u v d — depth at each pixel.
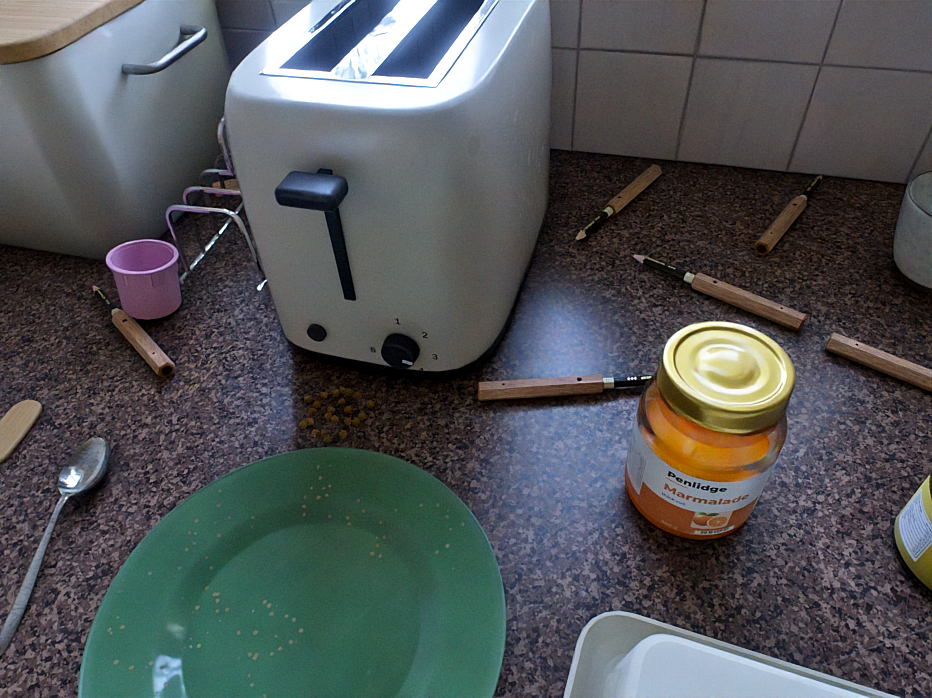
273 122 0.349
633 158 0.648
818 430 0.412
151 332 0.508
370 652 0.326
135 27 0.516
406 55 0.403
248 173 0.374
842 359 0.452
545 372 0.458
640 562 0.358
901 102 0.548
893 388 0.432
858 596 0.339
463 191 0.359
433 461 0.411
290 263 0.408
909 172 0.585
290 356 0.482
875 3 0.505
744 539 0.364
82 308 0.532
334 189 0.334
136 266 0.521
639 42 0.573
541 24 0.440
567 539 0.370
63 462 0.425
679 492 0.335
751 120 0.592
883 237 0.542
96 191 0.523
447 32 0.459
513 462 0.408
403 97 0.340
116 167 0.526
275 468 0.392
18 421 0.446
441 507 0.368
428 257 0.378
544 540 0.370
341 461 0.393
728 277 0.518
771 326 0.478
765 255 0.534
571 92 0.621
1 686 0.330
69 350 0.499
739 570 0.352
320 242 0.388
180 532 0.366
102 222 0.542
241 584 0.354
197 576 0.354
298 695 0.314
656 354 0.465
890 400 0.426
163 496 0.404
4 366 0.490
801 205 0.562
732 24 0.543
